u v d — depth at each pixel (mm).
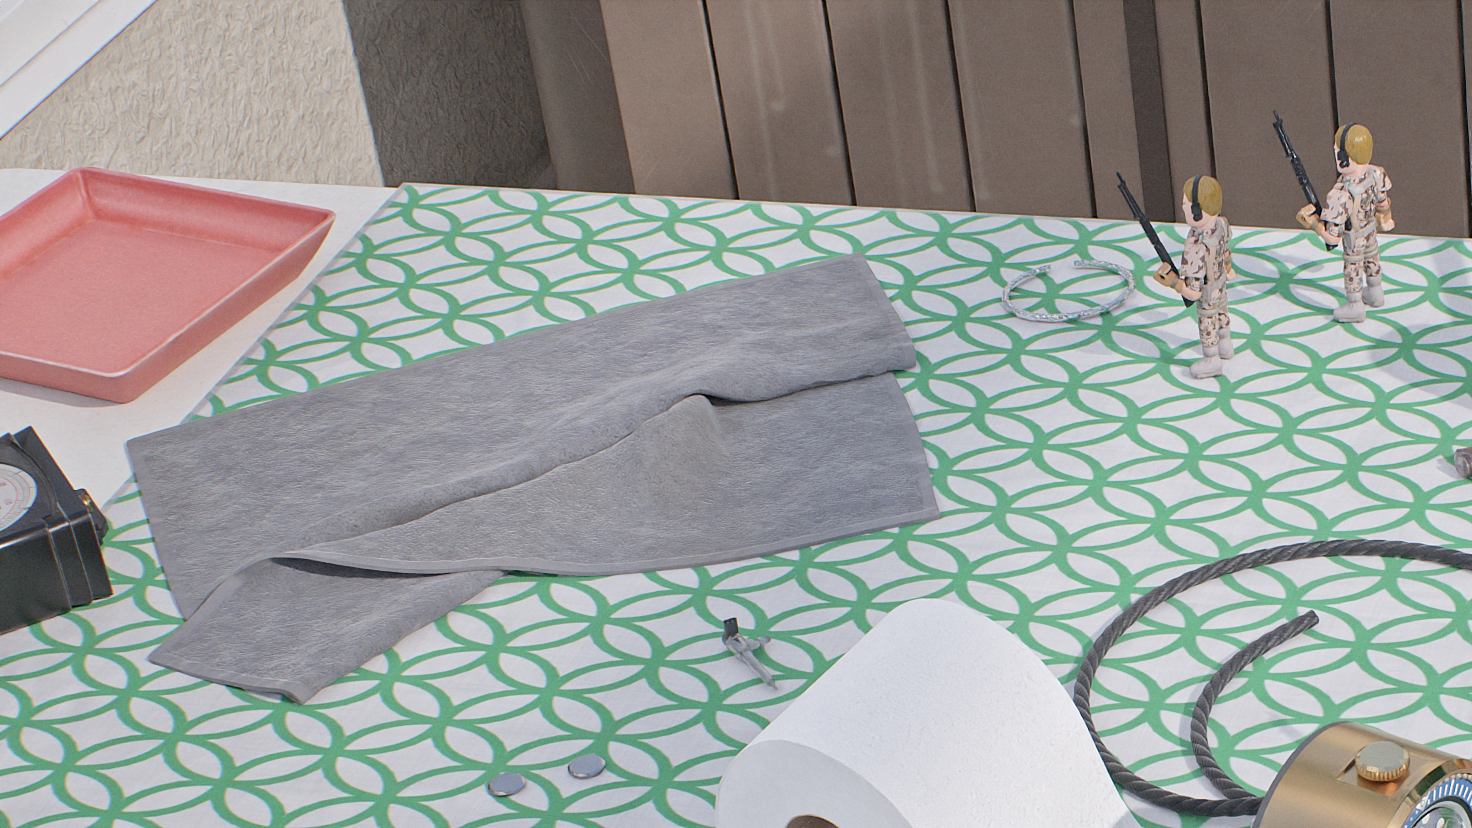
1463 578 1688
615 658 1691
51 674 1718
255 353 1952
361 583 1752
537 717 1658
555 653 1698
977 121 3117
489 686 1681
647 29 3149
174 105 3136
